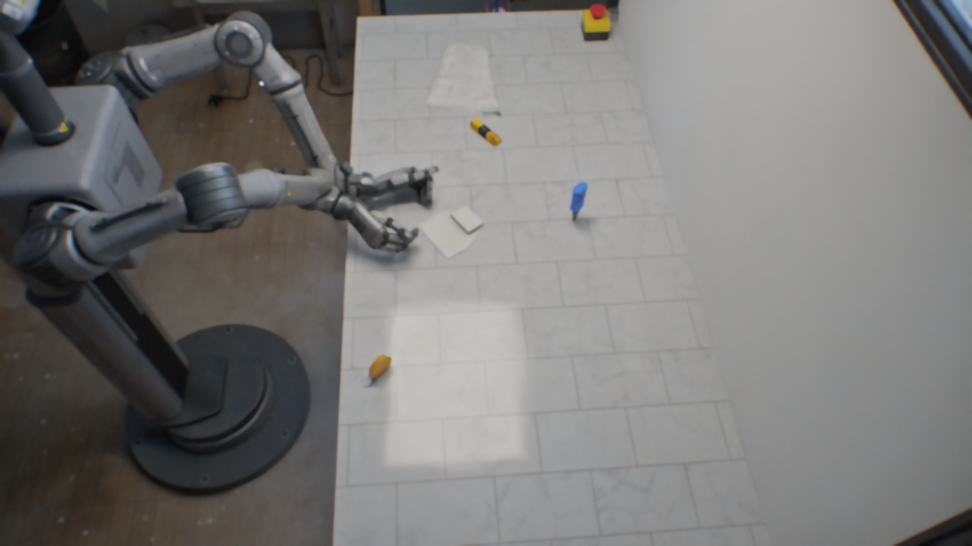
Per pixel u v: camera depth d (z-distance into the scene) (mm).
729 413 1316
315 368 2222
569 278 1484
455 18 1980
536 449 1270
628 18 1880
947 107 719
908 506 816
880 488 868
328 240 2509
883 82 820
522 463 1255
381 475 1238
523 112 1768
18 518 1946
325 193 1416
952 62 678
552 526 1194
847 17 885
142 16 2904
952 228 721
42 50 2610
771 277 1130
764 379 1175
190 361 2052
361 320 1417
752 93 1163
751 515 1210
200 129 2813
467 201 1599
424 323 1415
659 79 1645
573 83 1833
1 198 1137
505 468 1249
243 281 2404
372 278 1475
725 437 1289
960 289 714
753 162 1173
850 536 941
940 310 745
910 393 801
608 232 1555
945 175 727
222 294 2372
